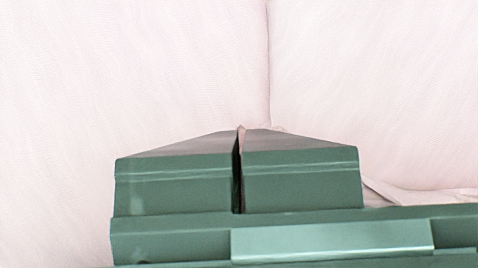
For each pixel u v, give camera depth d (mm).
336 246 284
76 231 423
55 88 417
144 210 299
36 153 417
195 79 421
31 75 417
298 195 300
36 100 416
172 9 424
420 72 414
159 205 299
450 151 423
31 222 421
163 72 421
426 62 414
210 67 422
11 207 419
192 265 289
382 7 406
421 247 282
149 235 289
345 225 288
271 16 405
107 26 420
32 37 418
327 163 303
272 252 283
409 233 285
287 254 283
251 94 421
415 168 423
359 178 302
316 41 400
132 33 421
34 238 423
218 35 423
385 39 408
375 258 281
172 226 290
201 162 306
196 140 357
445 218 288
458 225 290
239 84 421
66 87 417
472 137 425
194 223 290
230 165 304
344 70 404
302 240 285
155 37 423
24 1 419
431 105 416
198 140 357
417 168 423
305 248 284
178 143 349
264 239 286
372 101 410
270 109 408
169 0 424
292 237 286
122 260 294
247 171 304
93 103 418
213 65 422
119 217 293
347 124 410
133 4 422
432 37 414
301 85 404
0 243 425
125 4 422
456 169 427
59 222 421
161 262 295
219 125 421
